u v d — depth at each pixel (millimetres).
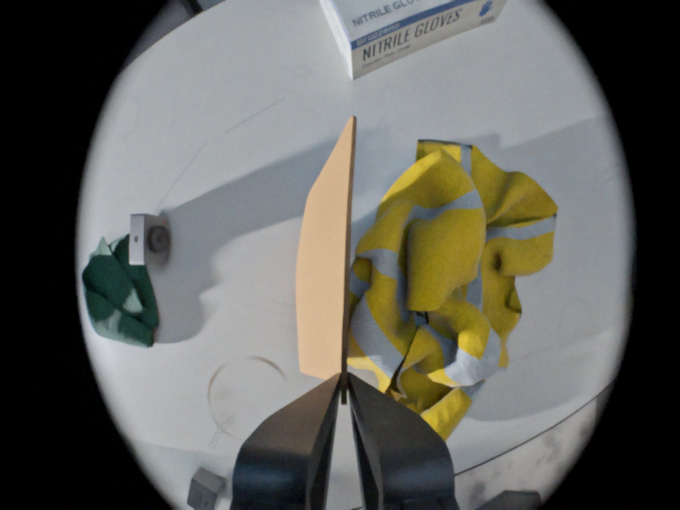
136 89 331
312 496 82
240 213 327
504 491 375
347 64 311
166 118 330
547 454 375
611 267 316
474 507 378
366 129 324
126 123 332
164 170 330
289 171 326
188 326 329
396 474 57
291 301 326
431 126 322
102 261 319
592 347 317
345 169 159
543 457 375
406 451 61
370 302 282
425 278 272
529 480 376
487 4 279
